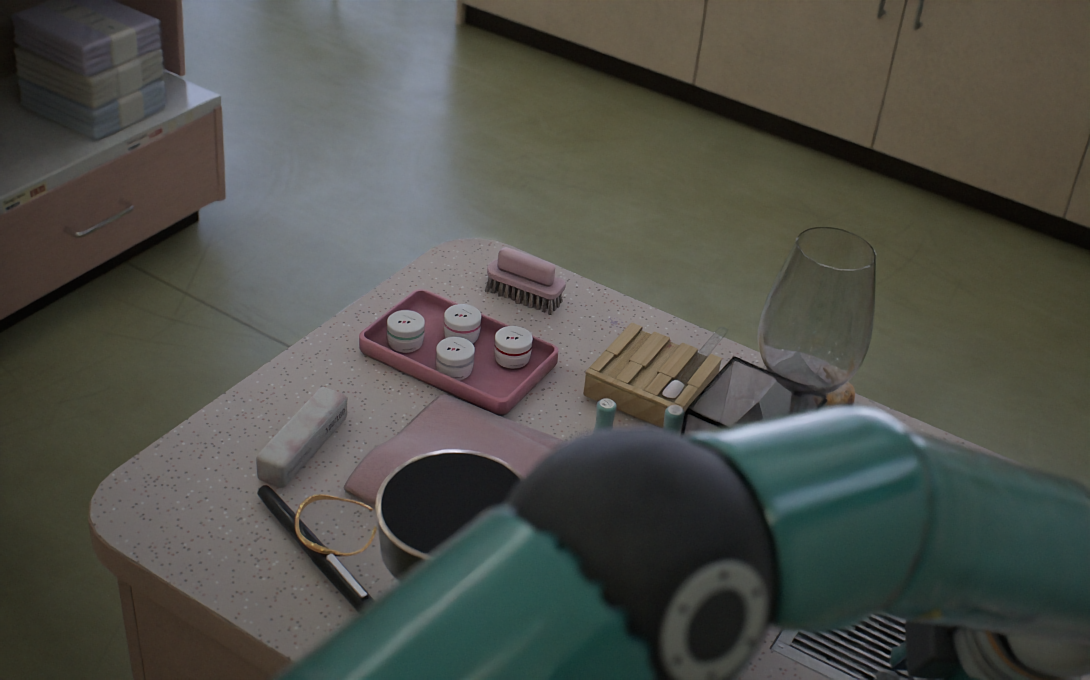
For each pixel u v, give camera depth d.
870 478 0.450
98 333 2.224
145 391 2.118
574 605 0.378
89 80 2.167
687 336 1.210
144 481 0.963
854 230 2.854
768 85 3.085
